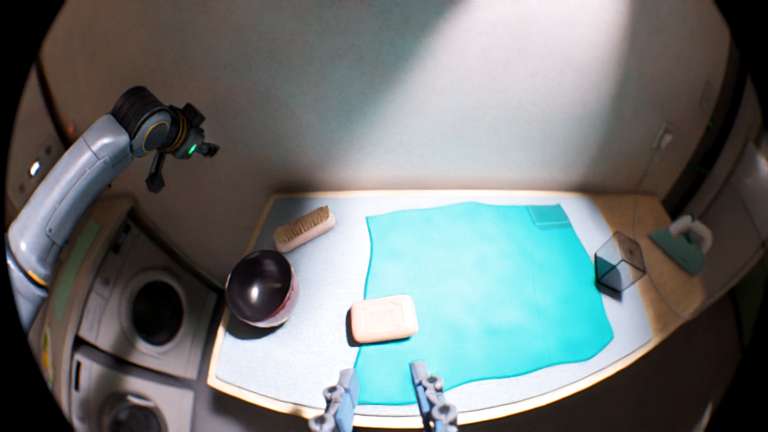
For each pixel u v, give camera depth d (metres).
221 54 0.270
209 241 0.750
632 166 0.408
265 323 0.247
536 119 0.364
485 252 0.379
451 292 0.335
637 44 0.183
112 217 0.448
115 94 0.246
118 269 0.468
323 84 0.337
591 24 0.200
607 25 0.187
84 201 0.076
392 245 0.399
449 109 0.369
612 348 0.219
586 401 0.618
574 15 0.200
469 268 0.362
